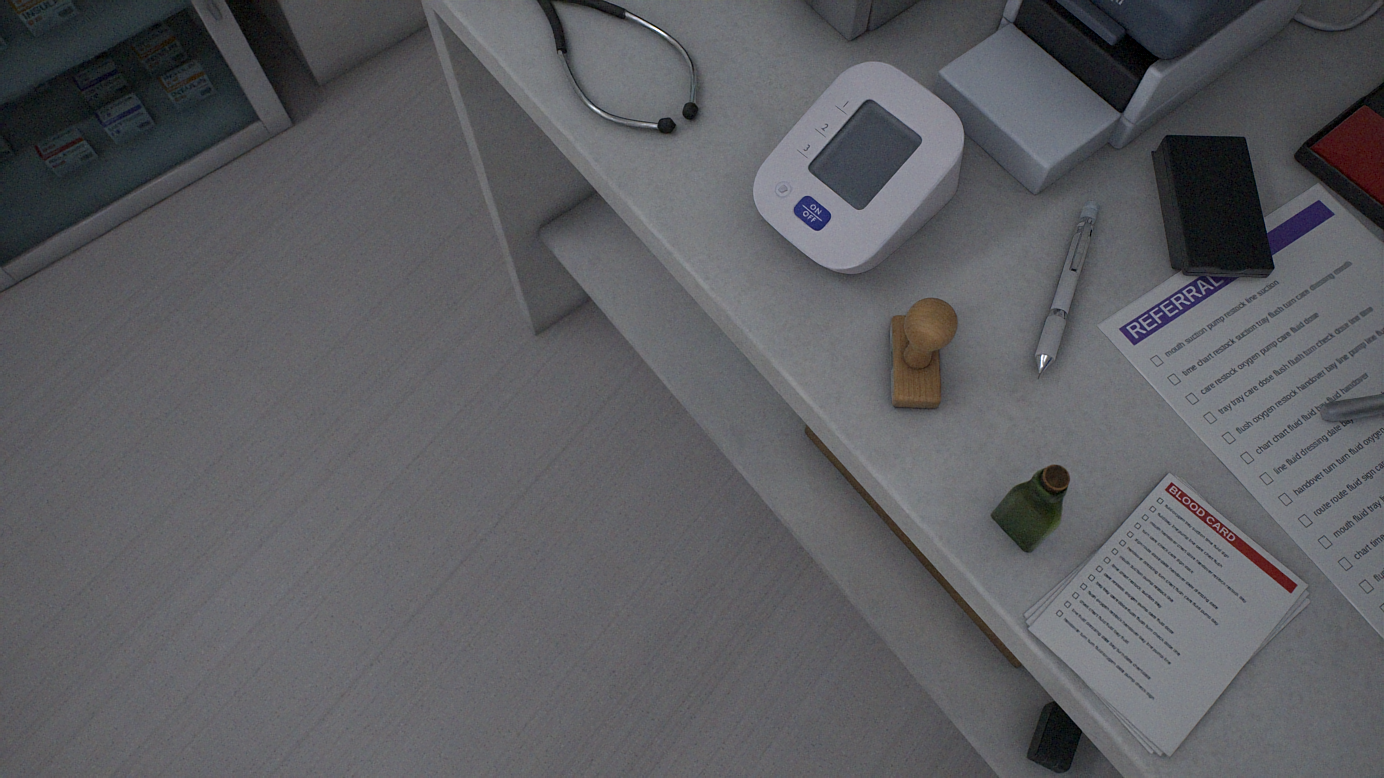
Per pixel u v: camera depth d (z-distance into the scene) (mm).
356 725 1467
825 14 805
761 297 713
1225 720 595
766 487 1320
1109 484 654
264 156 1877
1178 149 730
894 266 722
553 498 1602
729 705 1472
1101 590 622
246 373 1698
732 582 1544
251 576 1558
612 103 784
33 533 1590
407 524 1588
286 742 1459
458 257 1783
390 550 1572
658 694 1479
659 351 1402
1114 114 731
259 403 1675
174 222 1821
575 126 775
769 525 1580
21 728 1472
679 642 1509
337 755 1451
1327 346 691
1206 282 713
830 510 1307
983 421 673
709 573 1550
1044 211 739
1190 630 612
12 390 1691
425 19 1981
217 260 1788
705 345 1405
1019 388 682
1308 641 612
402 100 1925
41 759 1454
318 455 1637
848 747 1446
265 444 1646
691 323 1419
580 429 1649
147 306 1752
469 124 1228
